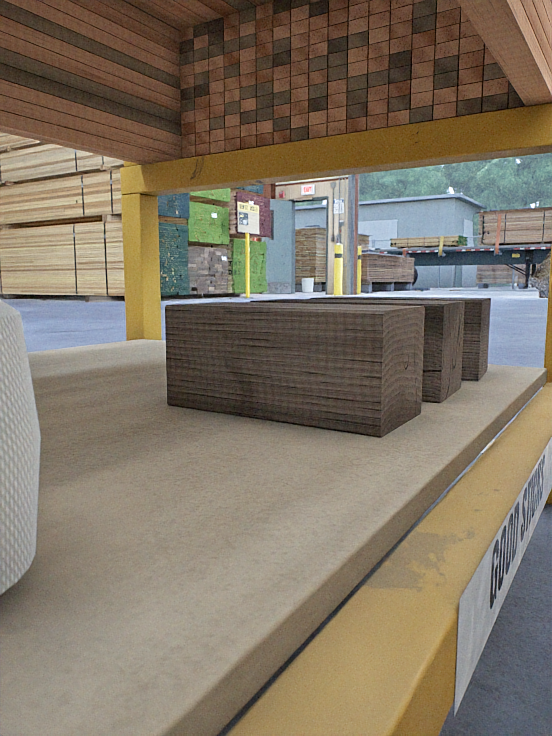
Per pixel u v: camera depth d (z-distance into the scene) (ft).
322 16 2.973
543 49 1.938
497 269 78.550
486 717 1.243
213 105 3.403
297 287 52.705
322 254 52.794
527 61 1.835
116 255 26.861
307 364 1.391
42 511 0.895
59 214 28.796
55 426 1.422
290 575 0.699
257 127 3.259
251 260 34.680
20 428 0.595
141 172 3.443
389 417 1.351
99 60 3.002
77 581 0.686
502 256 61.740
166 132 3.454
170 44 3.430
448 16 2.644
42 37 2.716
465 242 64.448
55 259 29.230
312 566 0.721
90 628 0.593
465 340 2.048
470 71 2.621
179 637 0.577
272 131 3.210
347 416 1.349
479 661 1.426
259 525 0.843
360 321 1.303
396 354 1.360
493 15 1.517
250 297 34.474
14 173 30.428
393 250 65.682
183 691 0.501
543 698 1.299
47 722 0.466
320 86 3.024
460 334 1.867
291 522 0.853
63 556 0.748
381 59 2.834
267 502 0.930
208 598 0.648
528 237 58.491
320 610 0.688
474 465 1.301
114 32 3.072
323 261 52.872
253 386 1.485
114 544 0.782
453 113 2.682
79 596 0.653
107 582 0.683
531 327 11.752
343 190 40.048
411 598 0.755
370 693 0.581
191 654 0.551
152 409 1.610
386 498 0.947
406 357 1.422
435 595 0.762
